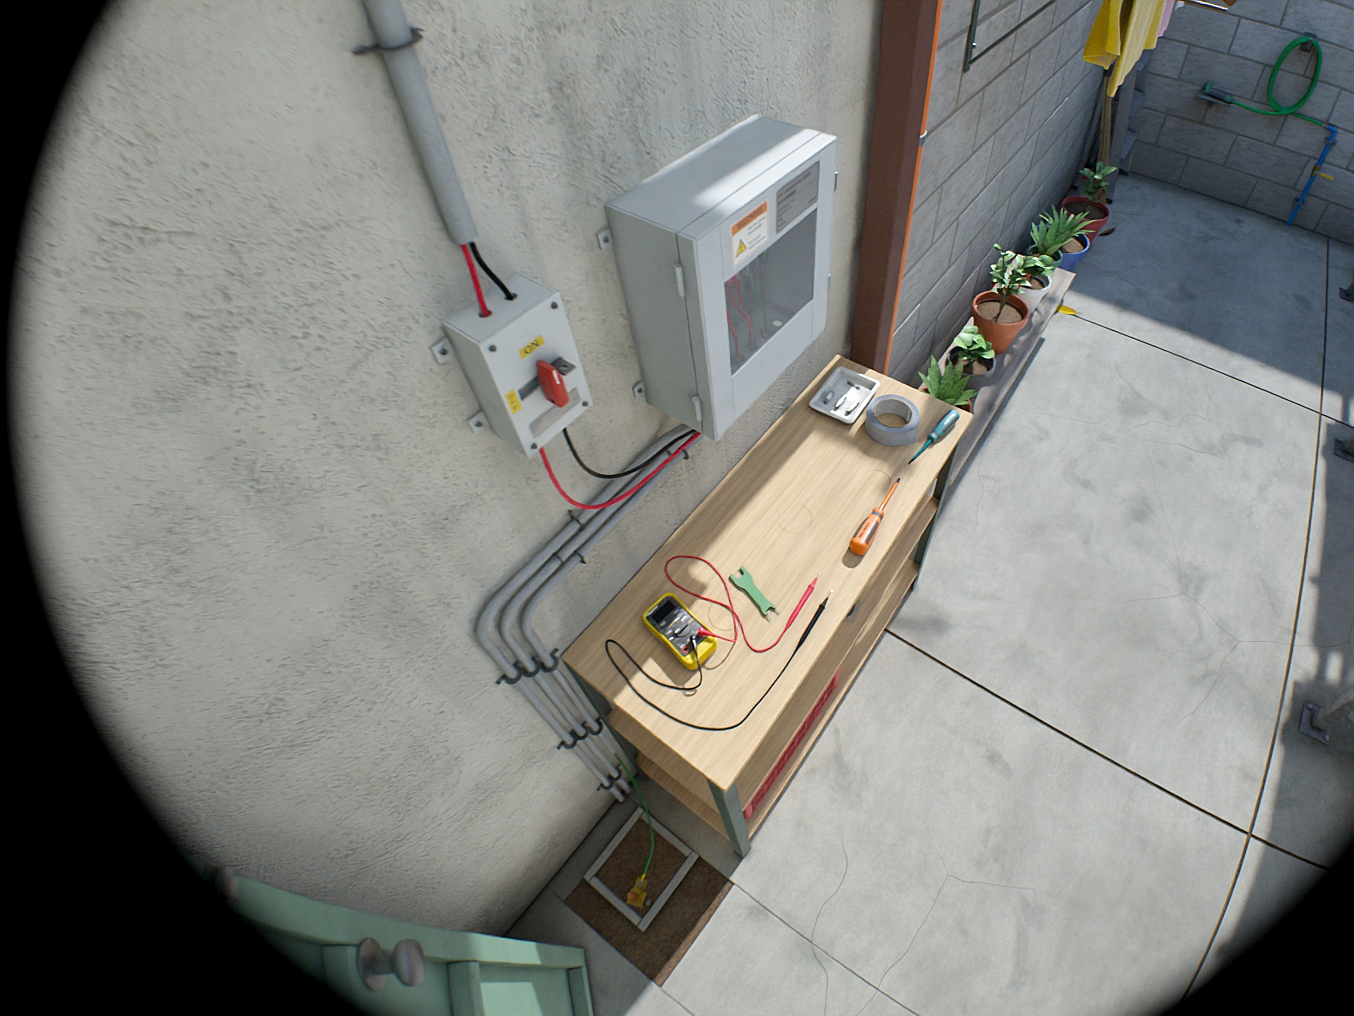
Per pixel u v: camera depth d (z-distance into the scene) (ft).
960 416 4.688
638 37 2.255
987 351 6.999
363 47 1.511
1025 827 4.952
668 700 3.340
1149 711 5.546
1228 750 5.230
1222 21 10.116
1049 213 11.265
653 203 2.450
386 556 2.248
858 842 4.946
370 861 2.792
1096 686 5.746
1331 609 6.077
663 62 2.406
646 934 4.513
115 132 1.143
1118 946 4.250
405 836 2.961
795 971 4.310
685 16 2.396
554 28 1.963
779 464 4.418
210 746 1.859
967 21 4.693
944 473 5.264
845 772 5.337
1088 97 10.190
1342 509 6.926
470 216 1.910
